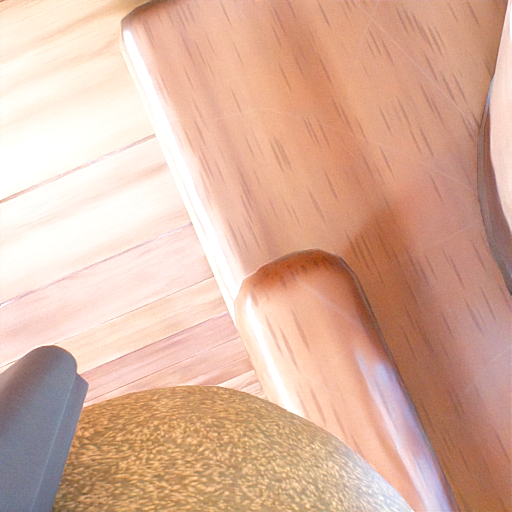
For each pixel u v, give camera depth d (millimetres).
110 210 306
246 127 184
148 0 199
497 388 174
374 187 180
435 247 178
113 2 194
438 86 182
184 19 187
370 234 179
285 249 180
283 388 147
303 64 184
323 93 183
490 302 176
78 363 499
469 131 180
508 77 121
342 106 183
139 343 512
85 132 245
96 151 259
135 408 70
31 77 209
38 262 325
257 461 64
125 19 190
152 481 62
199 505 60
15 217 280
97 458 65
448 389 174
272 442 66
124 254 354
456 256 177
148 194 306
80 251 332
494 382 174
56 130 238
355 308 149
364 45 184
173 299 450
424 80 182
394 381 148
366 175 181
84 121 239
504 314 175
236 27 186
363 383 146
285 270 150
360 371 146
